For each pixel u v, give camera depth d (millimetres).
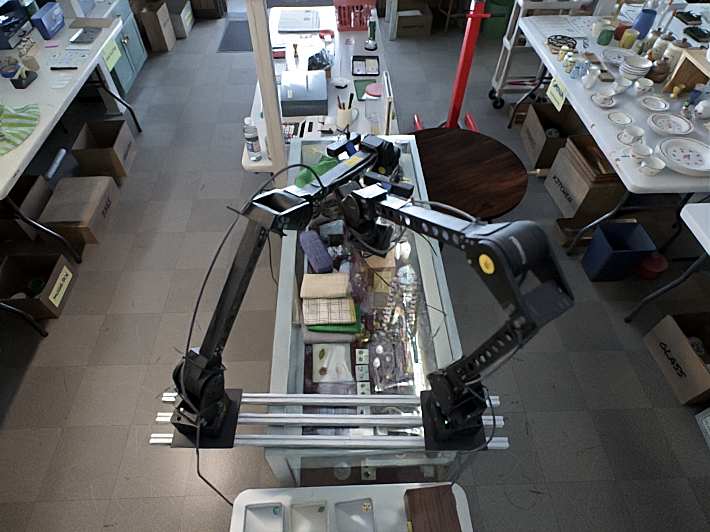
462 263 2570
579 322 2316
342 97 2341
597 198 2629
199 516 1734
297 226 881
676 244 2675
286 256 1334
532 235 560
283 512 1078
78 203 2637
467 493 1791
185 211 2837
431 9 4751
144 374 2116
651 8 2924
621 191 2611
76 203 2637
